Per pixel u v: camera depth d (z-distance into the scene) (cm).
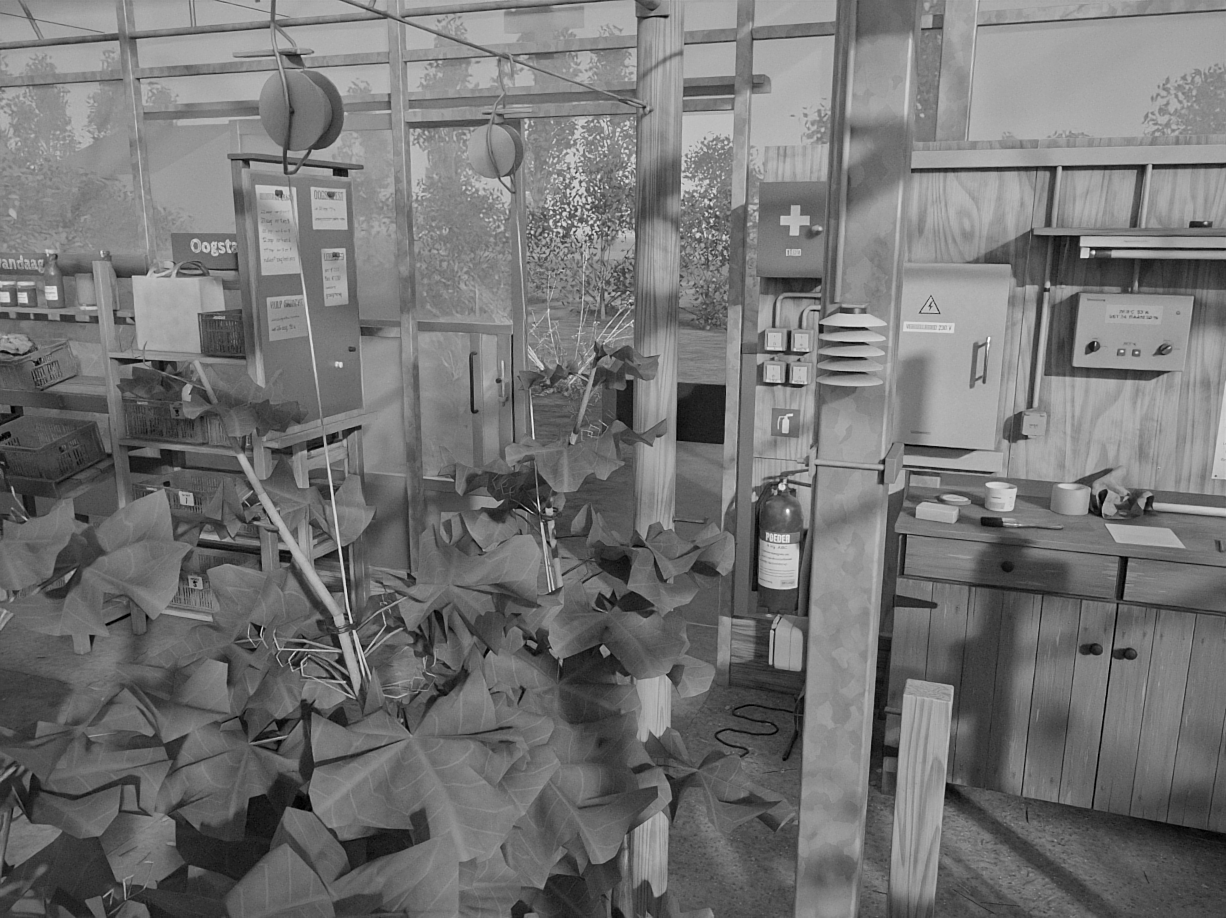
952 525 291.0
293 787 101.1
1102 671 280.1
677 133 170.8
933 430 316.3
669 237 173.7
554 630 130.6
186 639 106.3
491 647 103.8
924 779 172.3
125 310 431.6
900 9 134.1
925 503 301.1
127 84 428.3
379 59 386.1
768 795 162.5
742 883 269.9
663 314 176.4
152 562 57.5
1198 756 275.9
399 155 389.7
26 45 444.8
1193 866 278.2
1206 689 271.6
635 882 203.1
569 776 122.3
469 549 147.1
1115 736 282.6
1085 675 282.0
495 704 103.7
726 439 366.9
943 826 296.3
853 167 140.4
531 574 97.8
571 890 153.1
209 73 414.9
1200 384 301.6
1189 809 279.7
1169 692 275.1
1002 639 288.1
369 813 86.5
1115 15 298.3
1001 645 288.5
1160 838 291.0
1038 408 319.1
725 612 381.5
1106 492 302.3
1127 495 305.8
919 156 313.2
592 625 133.9
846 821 161.7
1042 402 318.3
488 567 97.7
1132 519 298.2
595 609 143.7
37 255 447.2
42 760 55.8
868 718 158.6
